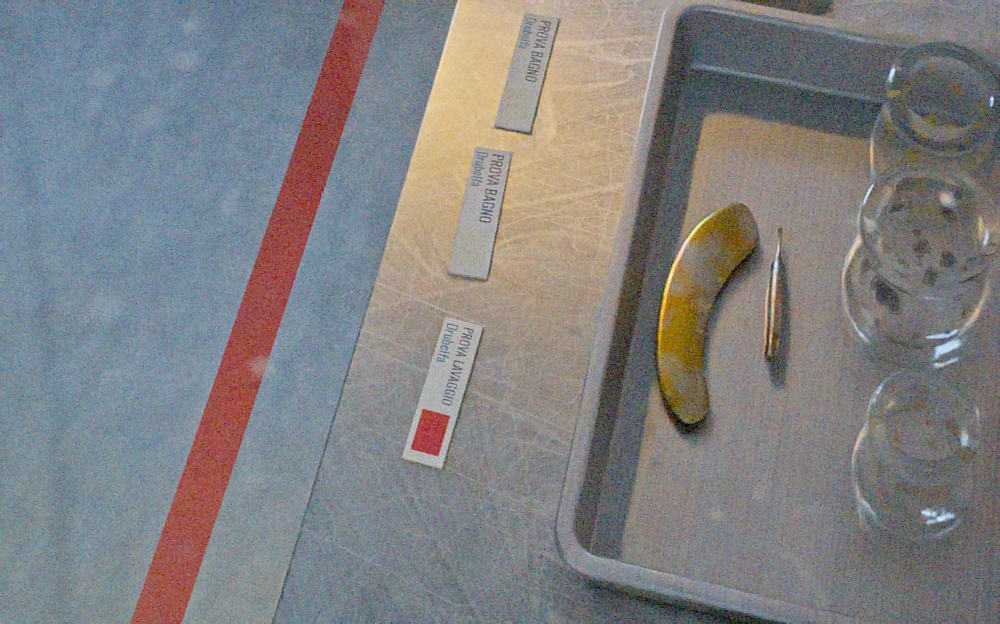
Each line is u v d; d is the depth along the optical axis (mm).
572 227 995
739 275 976
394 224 995
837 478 909
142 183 2235
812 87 1047
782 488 906
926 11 1083
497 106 1041
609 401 914
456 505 901
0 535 1973
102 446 2033
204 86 2320
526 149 1024
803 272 978
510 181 1012
